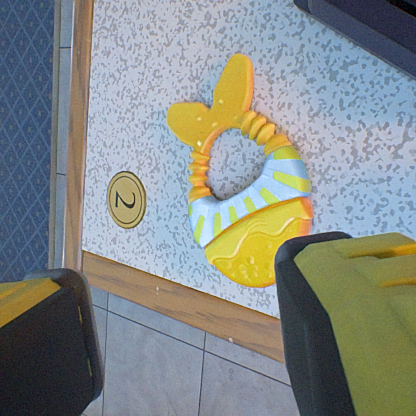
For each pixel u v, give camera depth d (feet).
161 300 0.981
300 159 0.737
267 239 0.742
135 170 0.989
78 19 1.040
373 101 0.703
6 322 0.181
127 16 0.960
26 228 5.095
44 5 4.574
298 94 0.768
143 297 1.009
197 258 0.919
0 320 0.180
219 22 0.839
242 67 0.787
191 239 0.922
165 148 0.937
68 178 1.111
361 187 0.726
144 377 4.289
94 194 1.068
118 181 1.014
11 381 0.169
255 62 0.807
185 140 0.863
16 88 4.956
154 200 0.967
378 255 0.168
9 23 4.917
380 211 0.713
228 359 3.735
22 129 4.965
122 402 4.491
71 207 1.115
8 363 0.168
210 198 0.833
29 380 0.179
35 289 0.211
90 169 1.067
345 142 0.733
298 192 0.709
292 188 0.714
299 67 0.763
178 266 0.948
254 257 0.757
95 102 1.037
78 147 1.080
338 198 0.748
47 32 4.587
